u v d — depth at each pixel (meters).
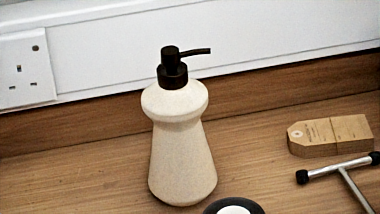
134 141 1.116
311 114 1.132
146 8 1.011
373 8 1.067
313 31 1.068
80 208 1.027
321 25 1.065
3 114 1.076
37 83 1.023
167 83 0.945
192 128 0.974
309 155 1.064
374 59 1.134
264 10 1.040
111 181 1.060
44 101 1.038
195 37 1.042
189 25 1.032
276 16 1.048
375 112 1.126
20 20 0.991
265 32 1.056
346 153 1.067
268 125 1.121
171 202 1.006
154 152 0.995
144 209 1.018
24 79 1.017
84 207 1.028
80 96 1.055
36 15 0.996
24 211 1.030
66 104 1.084
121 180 1.060
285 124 1.120
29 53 1.001
